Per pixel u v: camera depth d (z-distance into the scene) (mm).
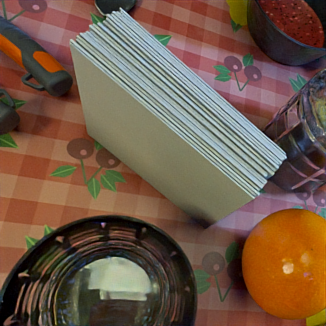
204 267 248
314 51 290
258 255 211
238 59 316
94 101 187
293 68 341
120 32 162
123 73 156
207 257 251
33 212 216
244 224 271
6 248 205
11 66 236
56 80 216
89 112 206
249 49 325
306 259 200
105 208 233
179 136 160
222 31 319
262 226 223
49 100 239
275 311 210
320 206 305
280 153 178
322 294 203
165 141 173
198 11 314
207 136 166
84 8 270
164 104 159
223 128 171
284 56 310
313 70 351
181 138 160
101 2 274
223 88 300
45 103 238
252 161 170
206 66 300
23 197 216
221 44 314
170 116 160
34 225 214
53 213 220
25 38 220
